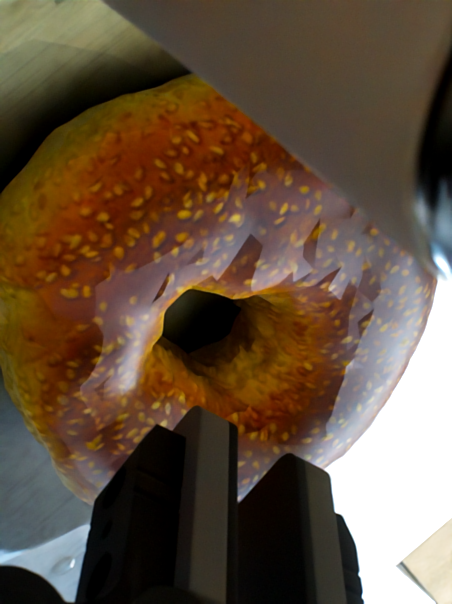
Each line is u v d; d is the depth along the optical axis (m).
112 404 0.160
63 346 0.150
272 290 0.166
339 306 0.172
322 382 0.183
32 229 0.139
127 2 0.069
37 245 0.139
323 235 0.159
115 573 0.108
